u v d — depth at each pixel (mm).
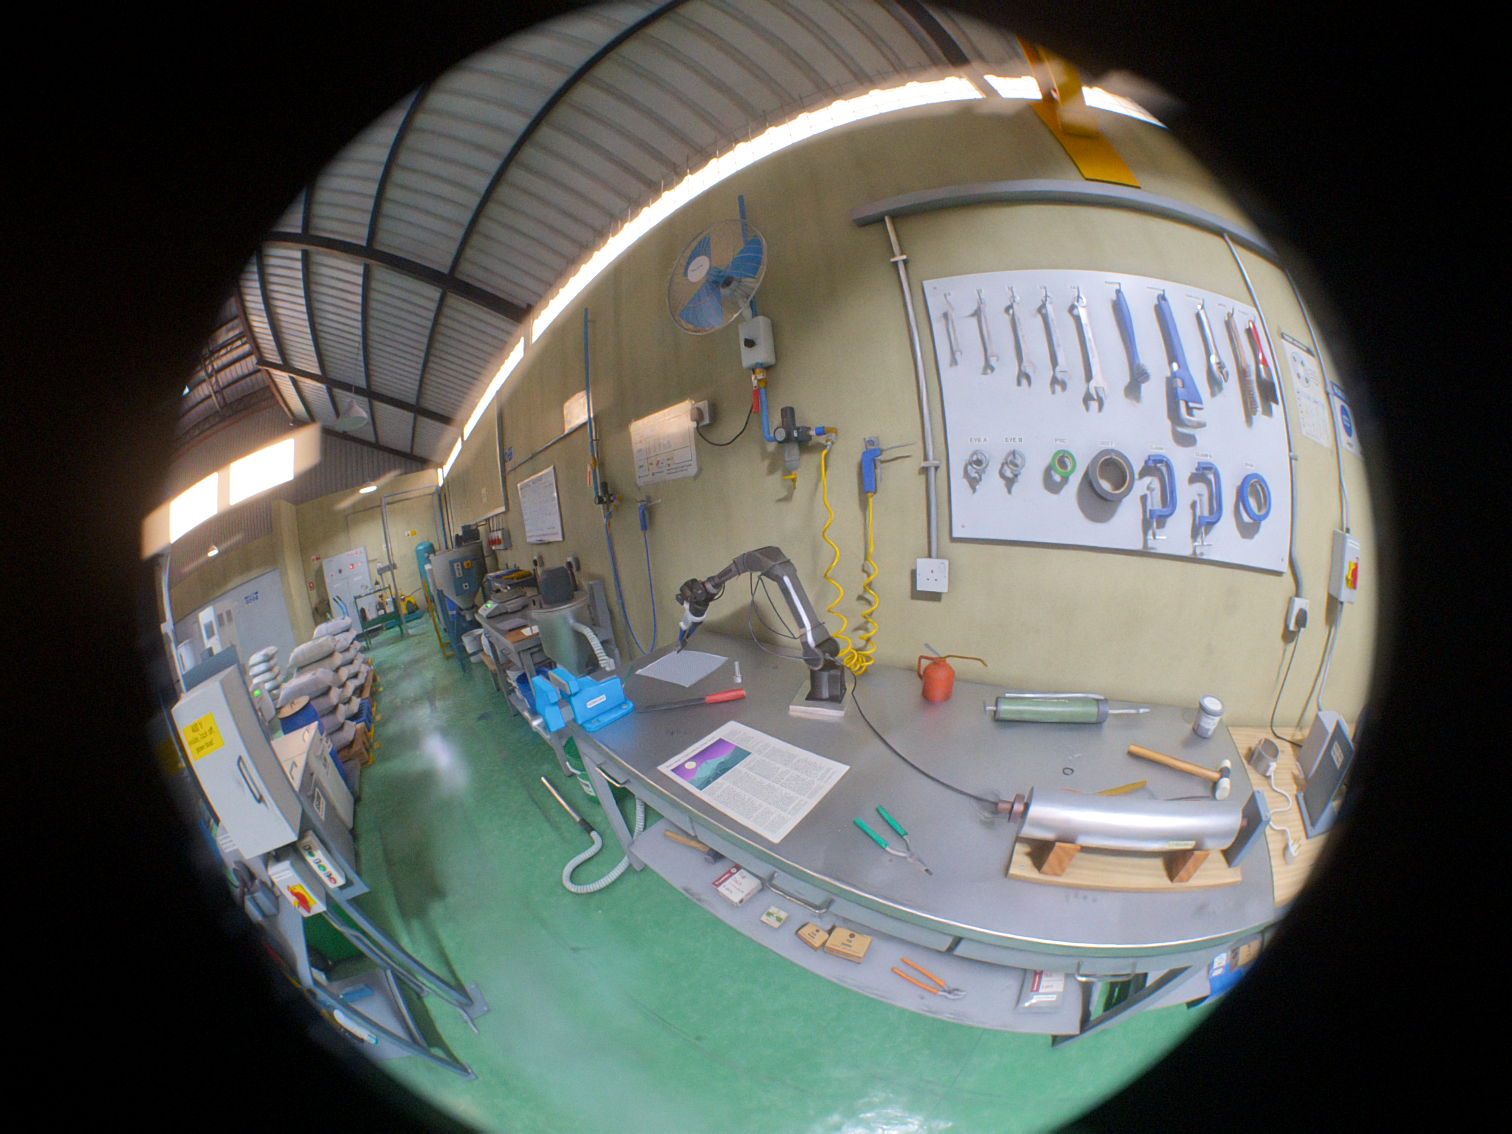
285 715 907
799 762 756
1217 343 267
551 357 1949
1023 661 872
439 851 1169
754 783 705
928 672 906
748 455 1248
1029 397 680
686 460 1429
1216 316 228
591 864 1321
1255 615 374
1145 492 558
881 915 457
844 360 952
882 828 552
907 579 1033
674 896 1190
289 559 3120
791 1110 294
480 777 1821
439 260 1384
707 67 415
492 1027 394
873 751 759
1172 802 267
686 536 1541
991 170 444
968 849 464
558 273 1926
